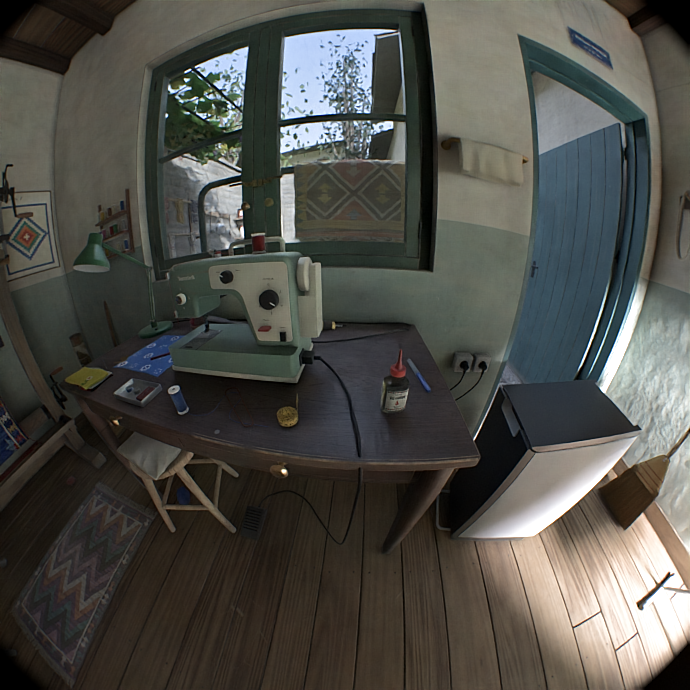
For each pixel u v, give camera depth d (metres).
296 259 0.432
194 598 0.399
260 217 0.748
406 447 0.323
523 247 0.636
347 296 0.802
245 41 0.375
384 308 0.808
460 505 0.643
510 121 0.431
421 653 0.273
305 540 0.700
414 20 0.296
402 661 0.258
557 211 1.056
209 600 0.410
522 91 0.352
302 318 0.476
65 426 0.616
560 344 1.178
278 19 0.318
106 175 0.589
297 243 0.783
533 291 1.503
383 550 0.623
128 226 0.706
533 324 1.518
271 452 0.315
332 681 0.209
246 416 0.385
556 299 1.216
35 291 0.637
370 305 0.808
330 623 0.399
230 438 0.333
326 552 0.656
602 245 0.722
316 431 0.359
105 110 0.409
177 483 0.856
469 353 0.842
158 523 0.635
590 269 0.853
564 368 1.119
